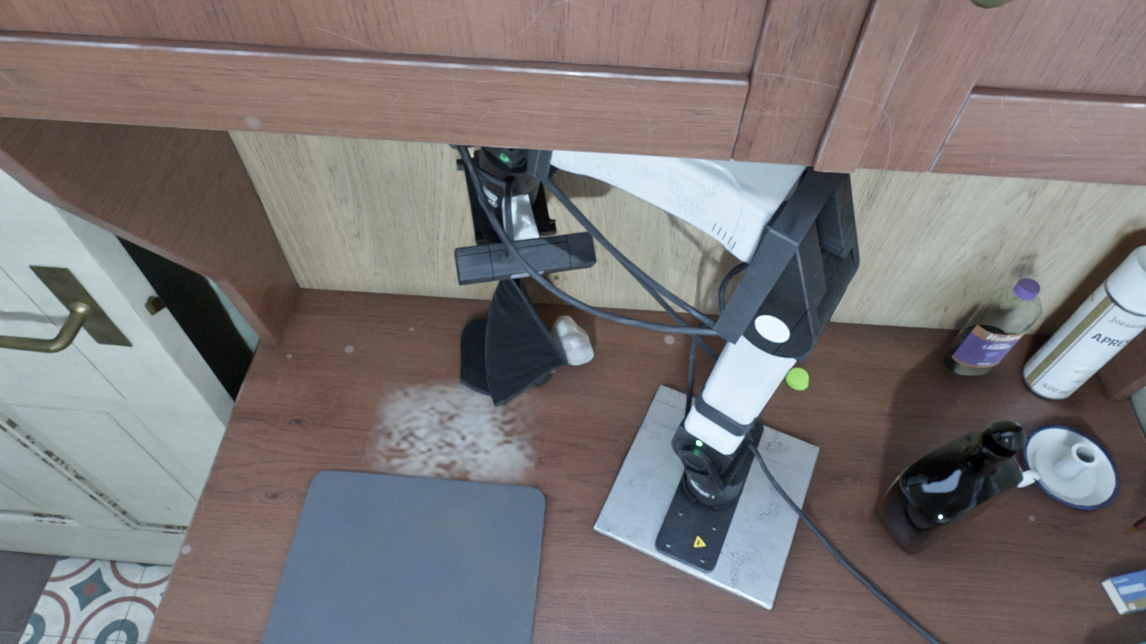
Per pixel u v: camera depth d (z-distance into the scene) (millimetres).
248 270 883
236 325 1183
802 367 985
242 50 394
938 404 957
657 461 891
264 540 833
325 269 1005
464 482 875
